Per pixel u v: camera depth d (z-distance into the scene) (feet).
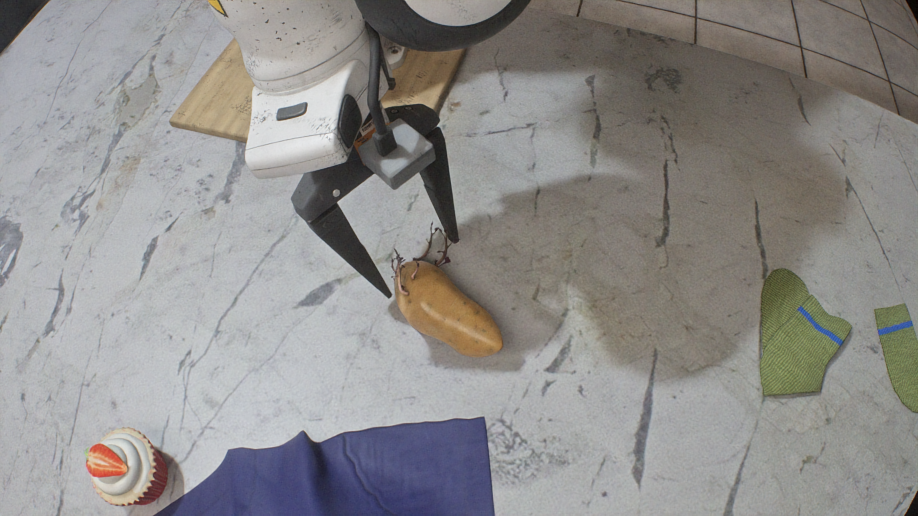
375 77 1.122
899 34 6.179
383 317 1.792
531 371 1.677
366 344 1.750
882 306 1.681
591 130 2.121
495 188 2.011
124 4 2.834
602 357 1.683
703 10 6.252
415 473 1.540
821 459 1.459
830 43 5.968
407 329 1.767
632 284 1.796
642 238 1.877
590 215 1.933
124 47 2.613
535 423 1.599
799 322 1.661
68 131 2.339
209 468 1.576
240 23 1.076
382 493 1.496
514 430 1.593
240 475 1.541
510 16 0.937
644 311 1.747
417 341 1.746
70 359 1.770
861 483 1.397
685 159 2.032
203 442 1.617
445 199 1.699
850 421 1.503
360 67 1.193
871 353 1.603
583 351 1.697
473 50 2.379
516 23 2.458
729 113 2.139
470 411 1.629
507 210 1.962
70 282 1.927
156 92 2.403
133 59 2.551
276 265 1.909
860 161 1.995
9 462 1.578
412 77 2.259
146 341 1.792
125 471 1.389
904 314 1.642
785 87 2.207
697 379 1.625
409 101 2.192
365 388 1.681
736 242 1.847
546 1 6.395
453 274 1.853
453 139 2.134
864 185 1.936
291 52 1.127
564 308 1.770
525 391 1.648
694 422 1.562
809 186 1.945
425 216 1.970
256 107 1.212
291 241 1.952
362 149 1.260
